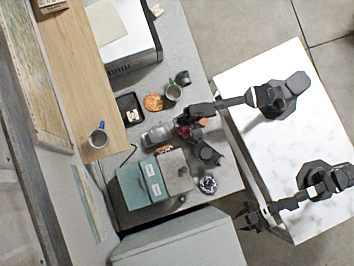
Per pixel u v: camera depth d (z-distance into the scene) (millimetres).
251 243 4233
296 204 3013
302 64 3494
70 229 1982
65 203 2053
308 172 3414
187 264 2440
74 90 2865
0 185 1274
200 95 3383
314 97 3482
